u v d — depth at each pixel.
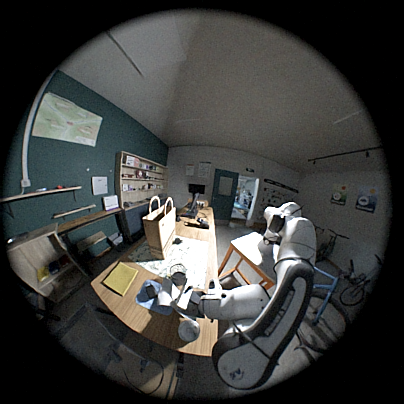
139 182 1.648
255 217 2.584
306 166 1.026
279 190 2.095
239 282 0.792
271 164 1.973
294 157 1.100
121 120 0.606
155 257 0.395
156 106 0.680
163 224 0.377
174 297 0.186
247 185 7.572
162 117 0.997
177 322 0.096
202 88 0.408
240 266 1.103
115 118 0.485
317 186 0.885
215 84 0.323
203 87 0.390
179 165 2.647
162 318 0.099
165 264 0.367
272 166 1.981
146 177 1.700
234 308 0.076
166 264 0.369
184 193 2.875
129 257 0.330
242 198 7.686
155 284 0.235
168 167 2.735
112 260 0.739
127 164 1.021
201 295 0.154
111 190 0.957
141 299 0.145
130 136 0.973
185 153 2.498
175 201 3.021
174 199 3.008
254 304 0.063
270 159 1.933
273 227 0.211
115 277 0.174
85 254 0.387
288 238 0.116
